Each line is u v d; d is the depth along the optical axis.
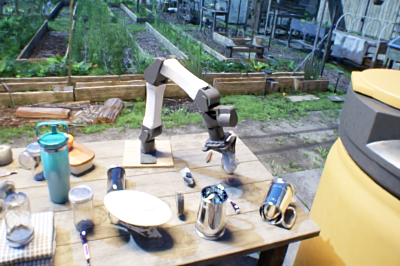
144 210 0.887
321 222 1.209
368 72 1.184
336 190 1.115
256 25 10.185
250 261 1.809
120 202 0.907
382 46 5.730
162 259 0.868
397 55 5.338
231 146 1.150
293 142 3.289
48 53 5.759
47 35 7.279
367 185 0.981
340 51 6.512
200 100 1.057
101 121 3.261
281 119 3.807
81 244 0.888
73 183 1.144
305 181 2.627
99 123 3.261
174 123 3.422
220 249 0.921
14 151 1.298
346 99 1.160
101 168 1.249
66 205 1.032
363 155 0.984
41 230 0.837
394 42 5.473
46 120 3.232
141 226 0.898
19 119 3.195
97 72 4.402
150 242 0.922
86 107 3.632
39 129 3.049
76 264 0.823
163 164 1.294
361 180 1.008
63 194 1.030
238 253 0.929
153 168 1.285
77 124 3.178
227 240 0.956
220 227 0.945
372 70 1.225
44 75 4.214
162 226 0.988
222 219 0.939
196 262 0.880
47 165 0.966
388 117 0.911
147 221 0.864
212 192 0.988
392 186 0.879
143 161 1.288
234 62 5.319
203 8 9.280
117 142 1.453
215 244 0.937
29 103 3.547
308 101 4.519
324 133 3.559
